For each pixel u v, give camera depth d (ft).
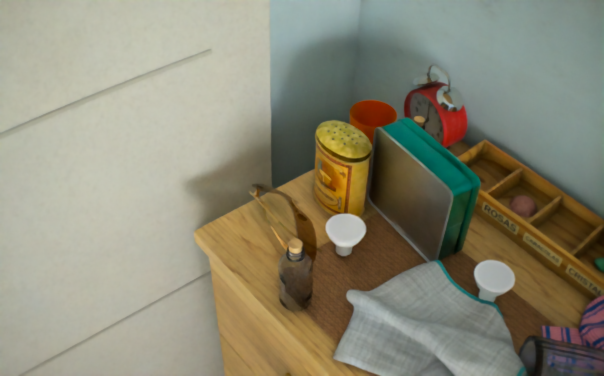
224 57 2.793
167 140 2.850
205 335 3.954
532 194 2.936
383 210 2.816
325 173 2.721
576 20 2.419
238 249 2.672
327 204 2.821
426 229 2.564
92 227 2.836
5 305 2.726
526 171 2.908
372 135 2.871
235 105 3.008
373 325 2.366
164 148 2.865
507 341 2.249
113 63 2.429
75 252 2.848
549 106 2.732
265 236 2.732
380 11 3.359
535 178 2.879
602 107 2.498
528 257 2.666
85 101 2.436
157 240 3.176
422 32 3.178
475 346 2.106
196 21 2.580
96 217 2.820
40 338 2.994
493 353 2.071
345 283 2.536
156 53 2.540
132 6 2.338
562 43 2.528
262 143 3.290
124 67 2.475
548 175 2.906
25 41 2.119
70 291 2.962
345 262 2.619
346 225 2.554
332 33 3.452
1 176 2.360
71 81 2.346
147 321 3.488
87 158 2.604
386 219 2.803
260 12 2.778
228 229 2.757
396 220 2.748
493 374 2.002
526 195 2.939
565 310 2.450
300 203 2.889
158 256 3.249
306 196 2.924
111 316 3.263
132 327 3.430
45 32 2.154
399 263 2.620
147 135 2.755
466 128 2.975
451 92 2.858
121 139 2.671
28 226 2.584
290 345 2.510
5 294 2.692
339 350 2.270
